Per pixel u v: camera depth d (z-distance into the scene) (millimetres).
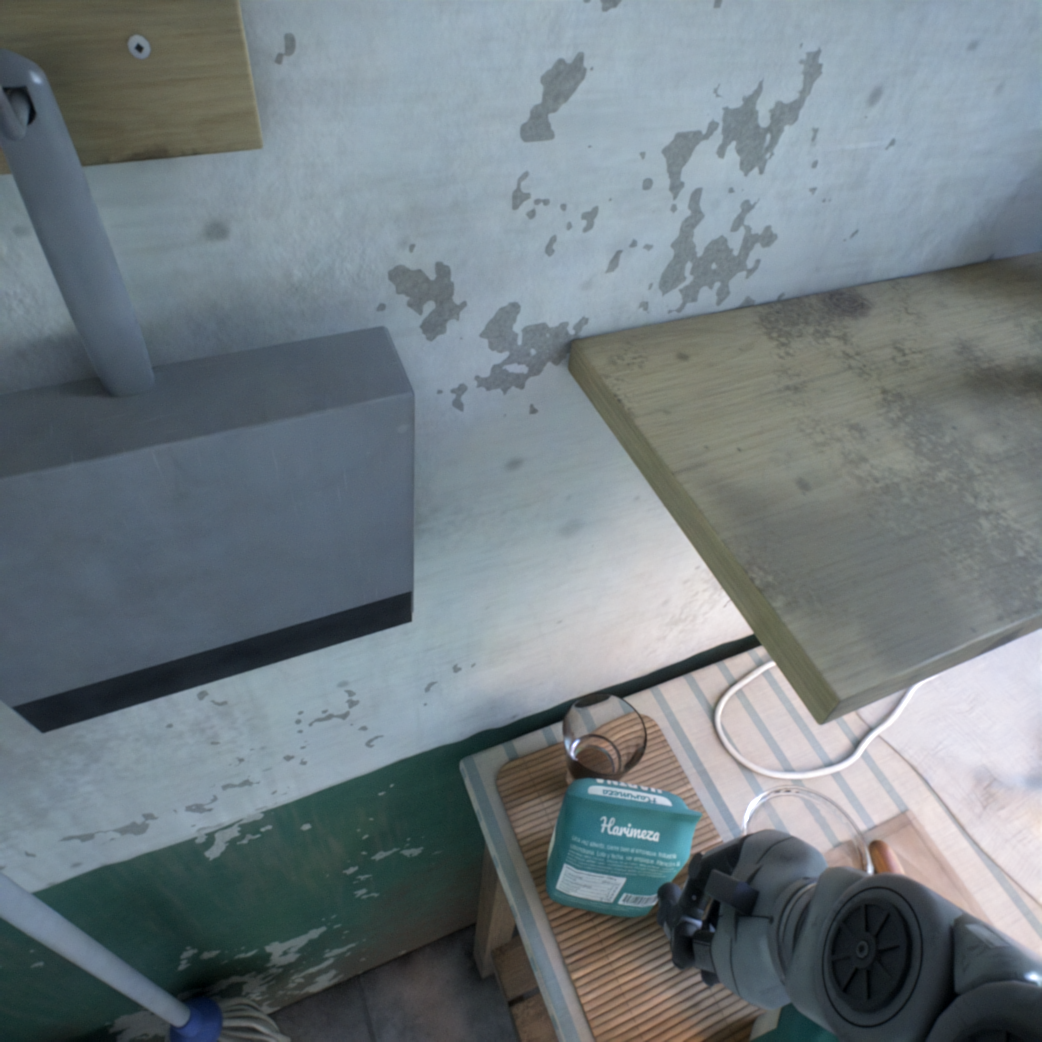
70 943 642
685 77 383
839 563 365
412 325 424
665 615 828
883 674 323
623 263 454
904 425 443
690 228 455
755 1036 630
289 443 327
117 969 730
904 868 761
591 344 475
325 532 390
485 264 415
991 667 937
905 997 268
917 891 289
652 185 422
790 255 506
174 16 264
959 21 425
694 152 417
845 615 343
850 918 309
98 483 302
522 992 1220
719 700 881
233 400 318
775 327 505
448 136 356
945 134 484
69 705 424
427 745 819
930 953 268
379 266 390
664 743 835
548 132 375
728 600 868
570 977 676
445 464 516
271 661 476
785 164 449
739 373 466
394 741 781
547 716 895
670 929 489
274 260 365
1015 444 438
